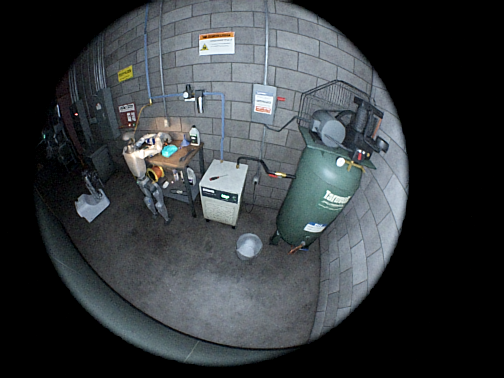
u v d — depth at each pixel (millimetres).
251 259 1478
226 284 1253
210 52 993
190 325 847
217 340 710
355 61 510
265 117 1176
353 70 594
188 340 600
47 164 3562
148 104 1435
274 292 1126
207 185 1405
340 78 731
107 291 791
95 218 1766
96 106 1578
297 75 915
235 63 1023
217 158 1796
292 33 641
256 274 1327
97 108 1601
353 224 920
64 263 485
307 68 829
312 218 984
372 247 534
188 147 1616
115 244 1495
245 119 1376
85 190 2262
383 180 584
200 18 727
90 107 1833
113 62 1158
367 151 637
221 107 1364
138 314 735
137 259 1396
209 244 1646
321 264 1251
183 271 1359
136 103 1575
